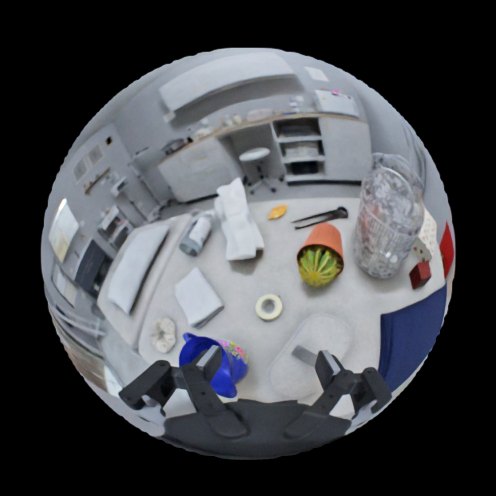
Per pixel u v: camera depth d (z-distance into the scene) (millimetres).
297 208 490
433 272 154
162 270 559
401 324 160
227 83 733
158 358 315
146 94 690
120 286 453
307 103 974
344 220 394
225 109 1254
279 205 514
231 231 415
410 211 108
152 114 1183
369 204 198
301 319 287
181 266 502
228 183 1780
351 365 185
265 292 351
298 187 1634
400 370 81
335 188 1438
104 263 1586
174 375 65
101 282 1421
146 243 558
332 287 302
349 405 115
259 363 256
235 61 353
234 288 384
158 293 470
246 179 2089
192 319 332
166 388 60
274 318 298
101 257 1401
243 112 1277
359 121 669
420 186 98
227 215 457
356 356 192
